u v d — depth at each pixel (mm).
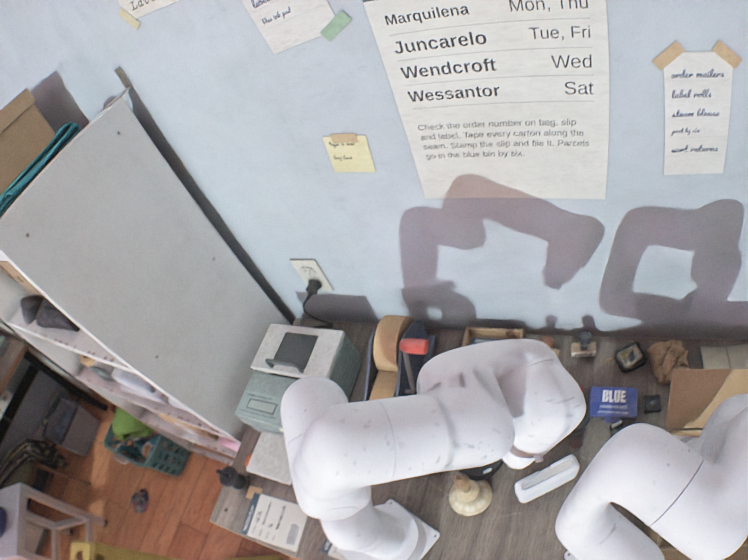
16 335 2032
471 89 559
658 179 564
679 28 387
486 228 762
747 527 224
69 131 630
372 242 885
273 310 1146
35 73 732
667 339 811
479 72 534
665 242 649
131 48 637
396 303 1039
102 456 2150
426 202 756
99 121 651
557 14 436
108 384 1294
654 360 765
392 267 932
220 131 753
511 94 545
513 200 693
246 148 771
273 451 887
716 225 581
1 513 1270
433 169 692
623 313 826
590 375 830
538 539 650
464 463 373
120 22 594
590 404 770
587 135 554
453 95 575
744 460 254
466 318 1005
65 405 2299
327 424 349
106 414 2371
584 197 639
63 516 1907
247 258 1075
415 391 923
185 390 859
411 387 843
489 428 375
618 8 402
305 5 518
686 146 503
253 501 866
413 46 531
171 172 820
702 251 632
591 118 531
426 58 541
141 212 757
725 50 377
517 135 594
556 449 755
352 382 989
